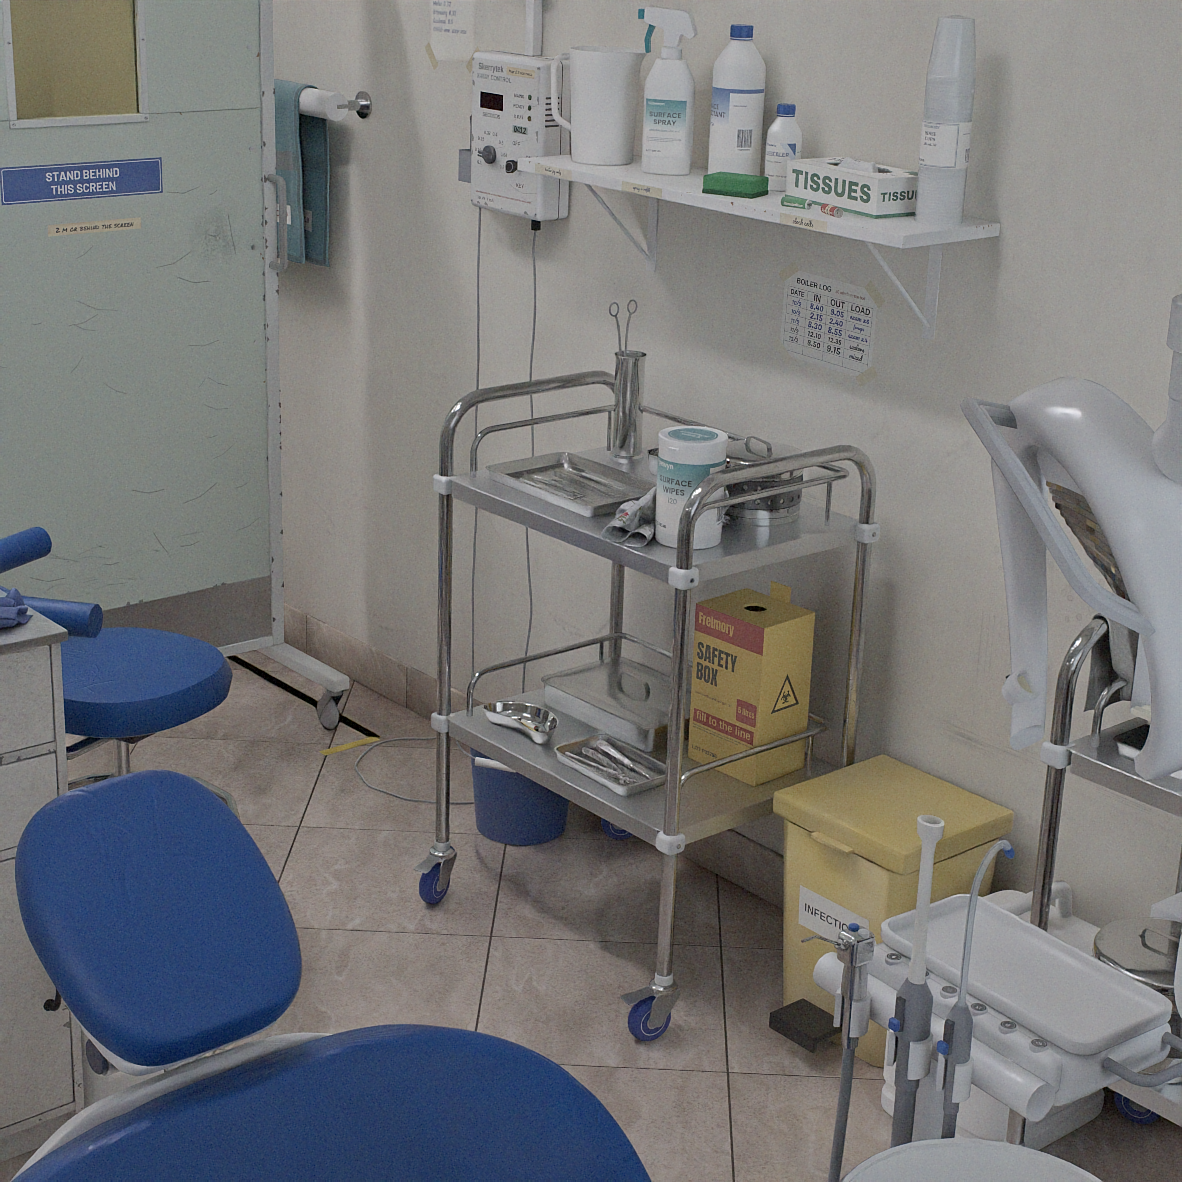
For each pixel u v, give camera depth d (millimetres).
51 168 4009
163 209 4186
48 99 5425
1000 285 3197
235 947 1500
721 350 3696
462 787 4294
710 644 3480
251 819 4121
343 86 4430
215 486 4441
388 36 4275
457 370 4311
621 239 3844
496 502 3470
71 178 4041
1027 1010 1778
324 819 4131
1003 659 3333
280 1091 1484
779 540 3296
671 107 3500
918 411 3371
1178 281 2957
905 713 3520
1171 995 2722
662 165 3535
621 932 3735
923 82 3238
